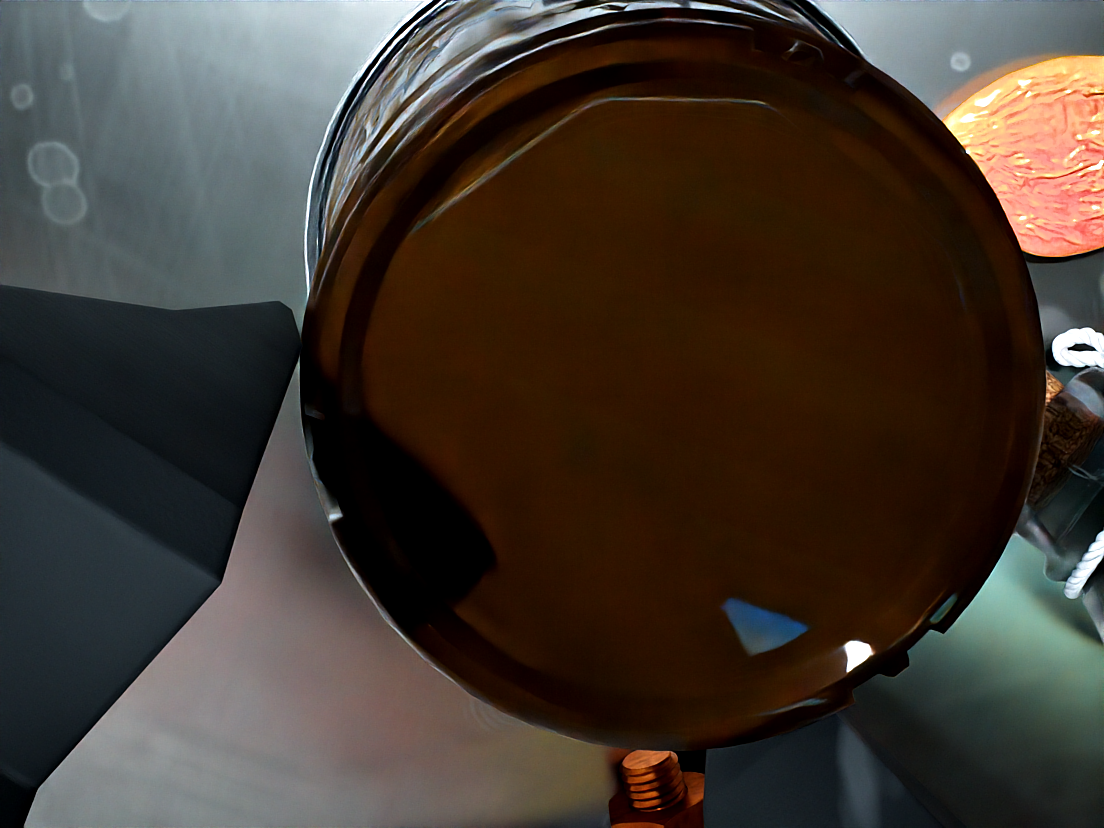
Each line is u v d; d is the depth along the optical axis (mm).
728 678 138
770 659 138
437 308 132
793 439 134
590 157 129
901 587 136
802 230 130
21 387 73
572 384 133
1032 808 273
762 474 134
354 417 133
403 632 136
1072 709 268
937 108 244
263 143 247
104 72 245
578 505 135
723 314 132
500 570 136
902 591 136
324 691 270
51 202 250
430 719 271
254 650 269
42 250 252
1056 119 236
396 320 132
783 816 154
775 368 132
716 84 128
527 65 126
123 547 72
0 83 246
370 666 269
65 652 76
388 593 135
